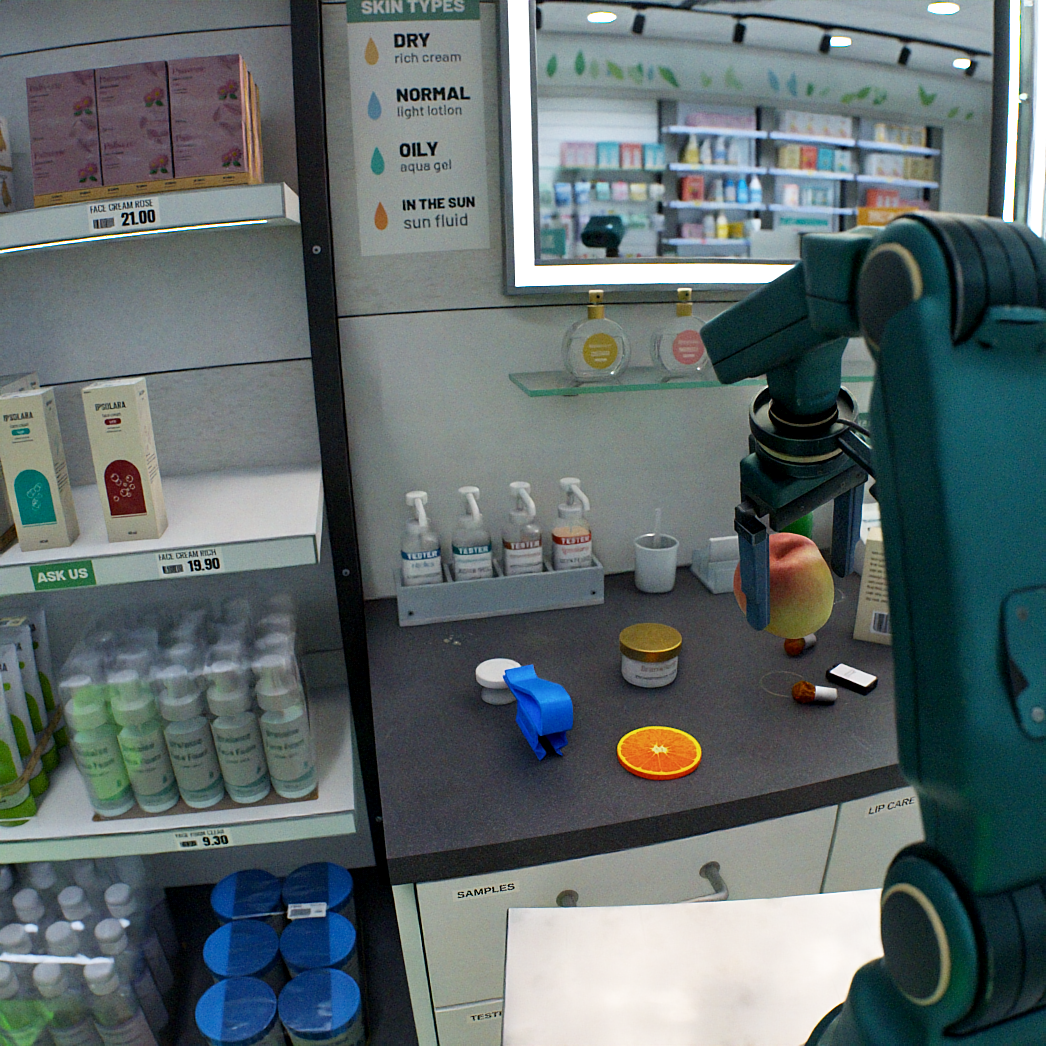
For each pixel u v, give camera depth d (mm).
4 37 729
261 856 1164
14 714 809
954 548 240
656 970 494
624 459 1068
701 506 1117
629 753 727
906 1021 270
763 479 517
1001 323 238
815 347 347
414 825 648
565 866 655
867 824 722
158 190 646
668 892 693
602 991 480
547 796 682
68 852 788
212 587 1007
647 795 679
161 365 900
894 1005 279
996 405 243
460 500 1039
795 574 609
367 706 1062
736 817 675
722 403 1070
